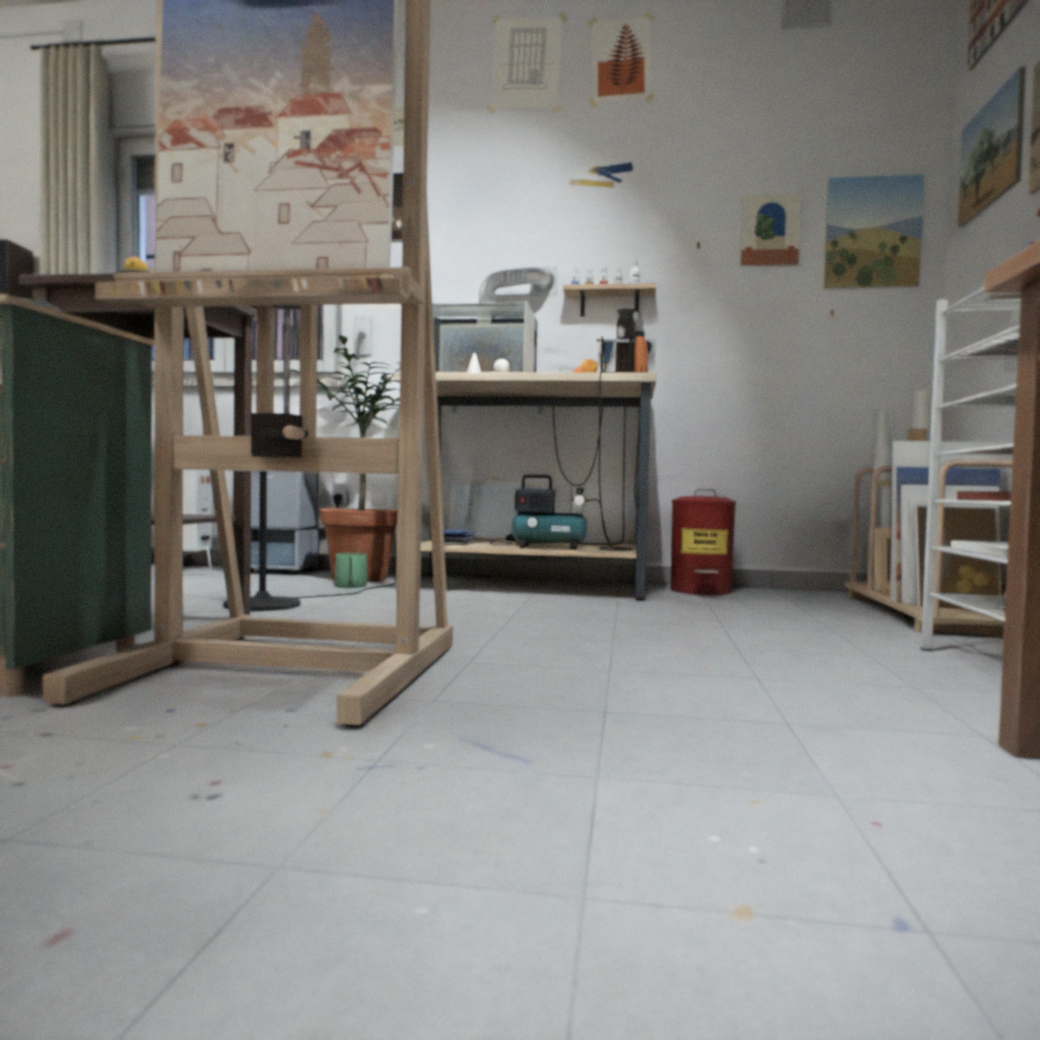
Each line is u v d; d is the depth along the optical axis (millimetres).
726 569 3108
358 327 3555
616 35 3353
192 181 1573
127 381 1697
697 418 3369
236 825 924
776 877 828
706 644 2085
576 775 1111
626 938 709
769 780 1108
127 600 1719
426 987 634
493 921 732
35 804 969
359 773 1099
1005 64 2721
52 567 1491
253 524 3403
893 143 3208
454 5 3452
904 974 665
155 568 1685
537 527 2987
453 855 862
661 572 3412
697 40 3306
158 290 1474
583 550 2968
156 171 1648
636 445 3412
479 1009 608
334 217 1529
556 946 695
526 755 1189
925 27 3173
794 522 3327
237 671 1672
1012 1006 626
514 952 684
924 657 1980
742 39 3279
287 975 645
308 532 3474
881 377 3252
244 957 668
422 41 1553
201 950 676
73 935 694
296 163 1540
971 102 2994
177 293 1469
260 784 1051
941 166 3185
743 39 3278
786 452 3320
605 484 3439
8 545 1395
